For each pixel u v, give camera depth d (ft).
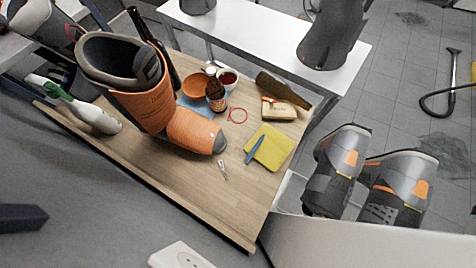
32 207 0.410
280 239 1.359
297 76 2.474
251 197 1.583
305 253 0.851
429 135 4.555
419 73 5.450
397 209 1.501
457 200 3.869
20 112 1.456
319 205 1.600
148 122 1.278
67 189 0.675
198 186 1.647
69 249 0.407
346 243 0.599
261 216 1.511
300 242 0.970
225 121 1.941
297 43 2.738
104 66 1.060
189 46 6.506
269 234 1.817
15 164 0.625
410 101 5.027
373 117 4.860
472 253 0.288
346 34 2.054
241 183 1.641
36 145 0.935
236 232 1.387
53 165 0.815
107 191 0.906
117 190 1.016
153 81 0.980
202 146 1.544
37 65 5.880
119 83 0.882
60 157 0.978
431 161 1.555
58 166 0.839
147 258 0.554
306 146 4.584
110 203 0.786
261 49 2.717
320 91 2.438
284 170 1.674
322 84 2.365
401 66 5.606
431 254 0.343
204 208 1.561
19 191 0.498
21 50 1.788
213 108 1.869
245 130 1.881
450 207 3.816
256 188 1.615
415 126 4.683
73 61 1.793
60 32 1.552
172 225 0.999
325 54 2.304
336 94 2.306
